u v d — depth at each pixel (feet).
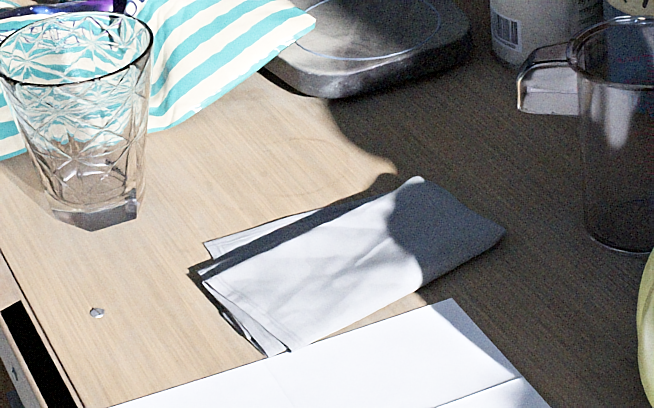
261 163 3.076
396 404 2.358
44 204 3.046
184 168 3.099
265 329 2.551
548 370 2.377
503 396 2.335
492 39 3.322
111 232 2.923
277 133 3.174
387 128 3.130
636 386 2.306
